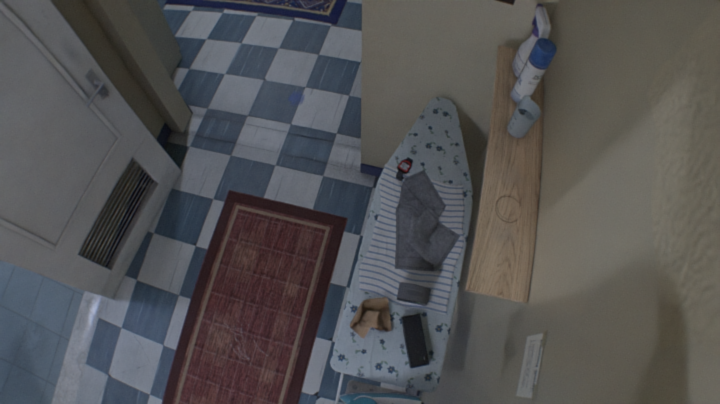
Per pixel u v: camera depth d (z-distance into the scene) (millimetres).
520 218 955
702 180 369
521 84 1010
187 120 2576
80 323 2100
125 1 1623
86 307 2137
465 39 1314
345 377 2055
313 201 2397
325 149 2518
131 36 1764
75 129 1481
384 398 1158
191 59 2787
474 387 1109
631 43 583
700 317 329
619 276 525
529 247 930
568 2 953
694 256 361
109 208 1931
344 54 2790
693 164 390
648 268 453
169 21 2947
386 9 1279
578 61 846
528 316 860
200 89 2685
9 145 1176
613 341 492
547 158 975
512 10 1136
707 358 305
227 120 2593
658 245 440
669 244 415
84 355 2034
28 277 2185
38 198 1397
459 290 1733
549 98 1038
